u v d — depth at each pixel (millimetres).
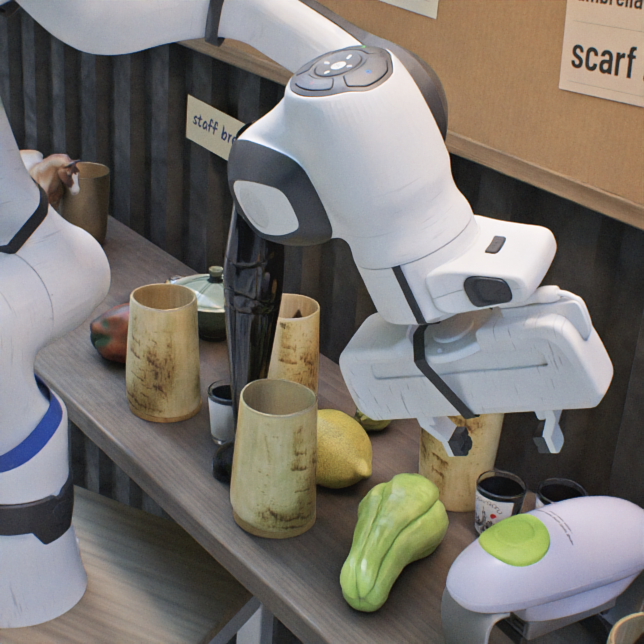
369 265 792
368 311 1391
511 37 1084
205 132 1577
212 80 1542
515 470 1249
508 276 759
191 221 1656
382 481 1200
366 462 1148
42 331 1103
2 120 1078
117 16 878
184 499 1145
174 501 1149
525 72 1078
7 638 1191
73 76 1892
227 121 1528
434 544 1061
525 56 1075
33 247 1113
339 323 1423
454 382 853
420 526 1047
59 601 1226
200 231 1642
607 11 990
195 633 1220
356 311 1391
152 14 889
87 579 1287
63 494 1196
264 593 1042
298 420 1053
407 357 855
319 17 895
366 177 750
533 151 1090
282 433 1050
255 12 905
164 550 1346
